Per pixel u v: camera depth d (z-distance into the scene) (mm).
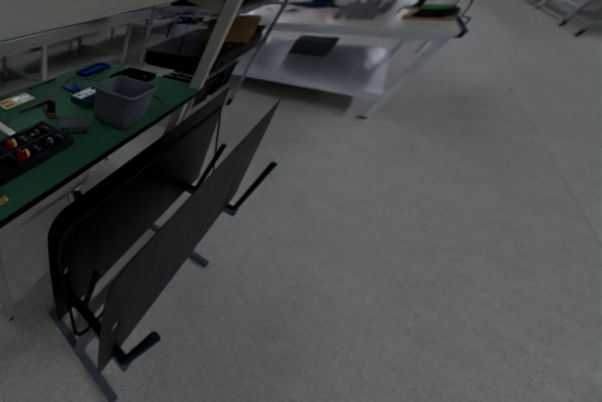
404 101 2139
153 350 880
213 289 1029
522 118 1812
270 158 1671
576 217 1160
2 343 933
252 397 766
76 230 510
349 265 1064
